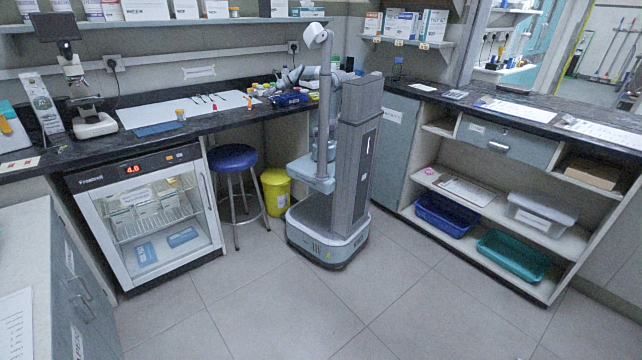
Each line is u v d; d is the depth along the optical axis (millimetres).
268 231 1995
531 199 1472
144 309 1466
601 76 6677
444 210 2072
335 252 1602
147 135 1255
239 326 1404
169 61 1640
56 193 1131
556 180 1522
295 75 1482
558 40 4152
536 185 1608
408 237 1973
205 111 1547
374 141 1435
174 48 1627
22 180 1007
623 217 1353
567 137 1140
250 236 1950
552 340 1361
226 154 1652
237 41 1835
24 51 1247
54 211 1056
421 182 1850
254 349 1311
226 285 1608
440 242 1920
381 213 2195
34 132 1274
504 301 1549
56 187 1169
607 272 1472
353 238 1627
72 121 1274
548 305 1437
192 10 1492
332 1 2152
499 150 1395
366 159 1432
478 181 1863
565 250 1338
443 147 1993
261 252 1828
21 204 995
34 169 995
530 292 1491
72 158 1068
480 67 2693
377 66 2222
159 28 1539
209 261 1754
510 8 2415
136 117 1453
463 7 1616
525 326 1424
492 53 2914
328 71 1158
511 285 1616
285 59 2111
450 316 1470
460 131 1520
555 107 1465
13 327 613
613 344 1341
